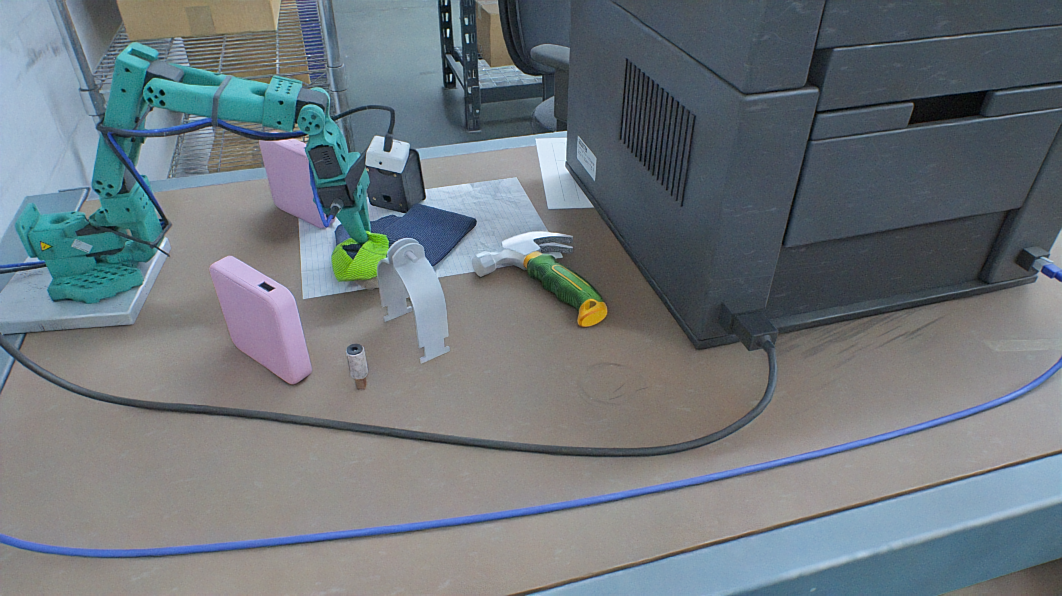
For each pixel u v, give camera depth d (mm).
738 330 656
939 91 595
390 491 572
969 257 750
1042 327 736
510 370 686
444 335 693
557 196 958
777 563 521
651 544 533
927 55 570
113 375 681
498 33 3293
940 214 682
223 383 672
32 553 528
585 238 875
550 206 937
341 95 1364
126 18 1436
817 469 589
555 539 537
